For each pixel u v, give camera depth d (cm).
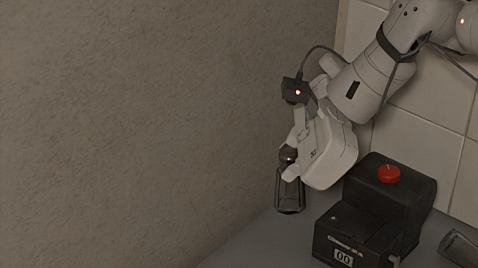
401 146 143.5
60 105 98.3
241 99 127.8
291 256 134.6
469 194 139.1
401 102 139.5
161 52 108.8
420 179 130.7
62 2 92.4
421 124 139.0
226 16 116.7
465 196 139.7
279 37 129.3
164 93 112.6
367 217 131.1
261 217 141.4
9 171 96.1
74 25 95.1
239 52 122.5
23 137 95.7
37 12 90.2
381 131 144.7
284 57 132.7
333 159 118.5
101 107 104.0
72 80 98.3
